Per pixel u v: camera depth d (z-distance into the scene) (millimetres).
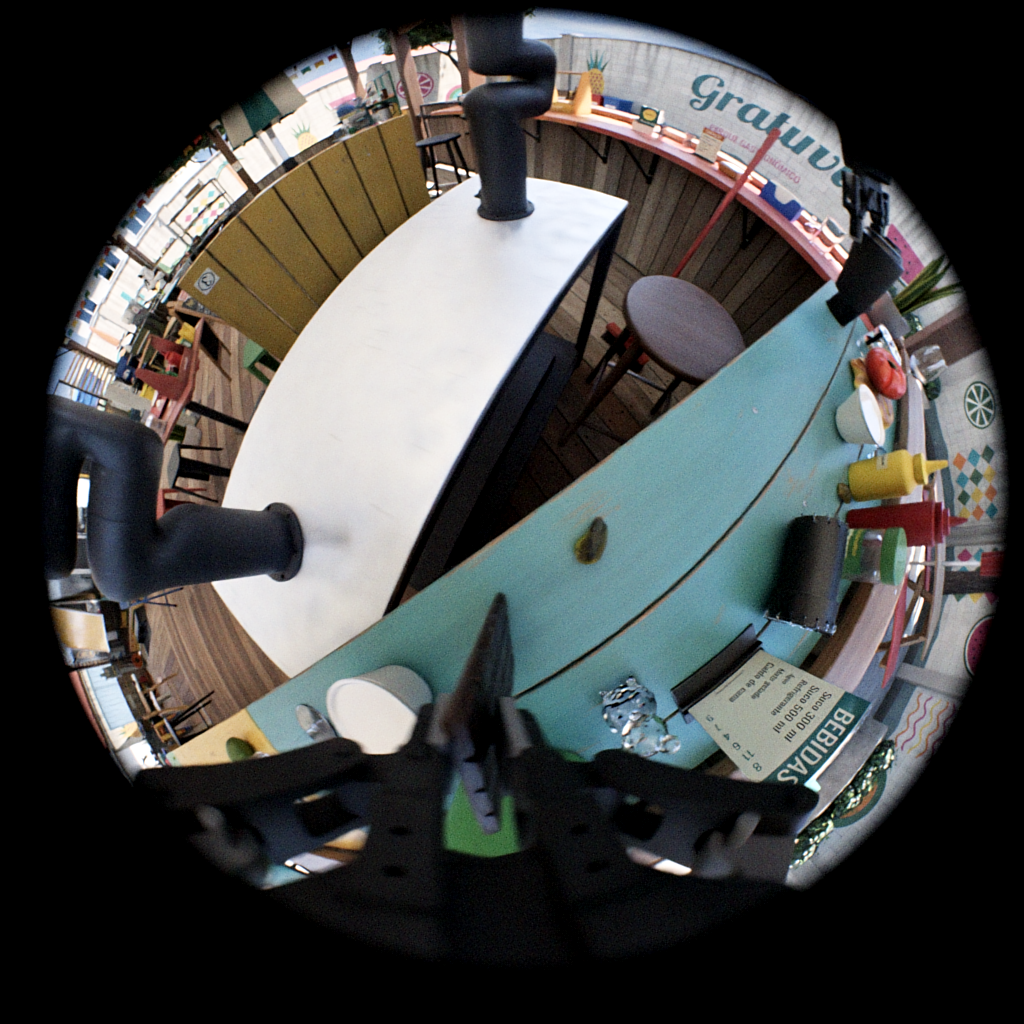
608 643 210
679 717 196
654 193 745
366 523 322
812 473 219
